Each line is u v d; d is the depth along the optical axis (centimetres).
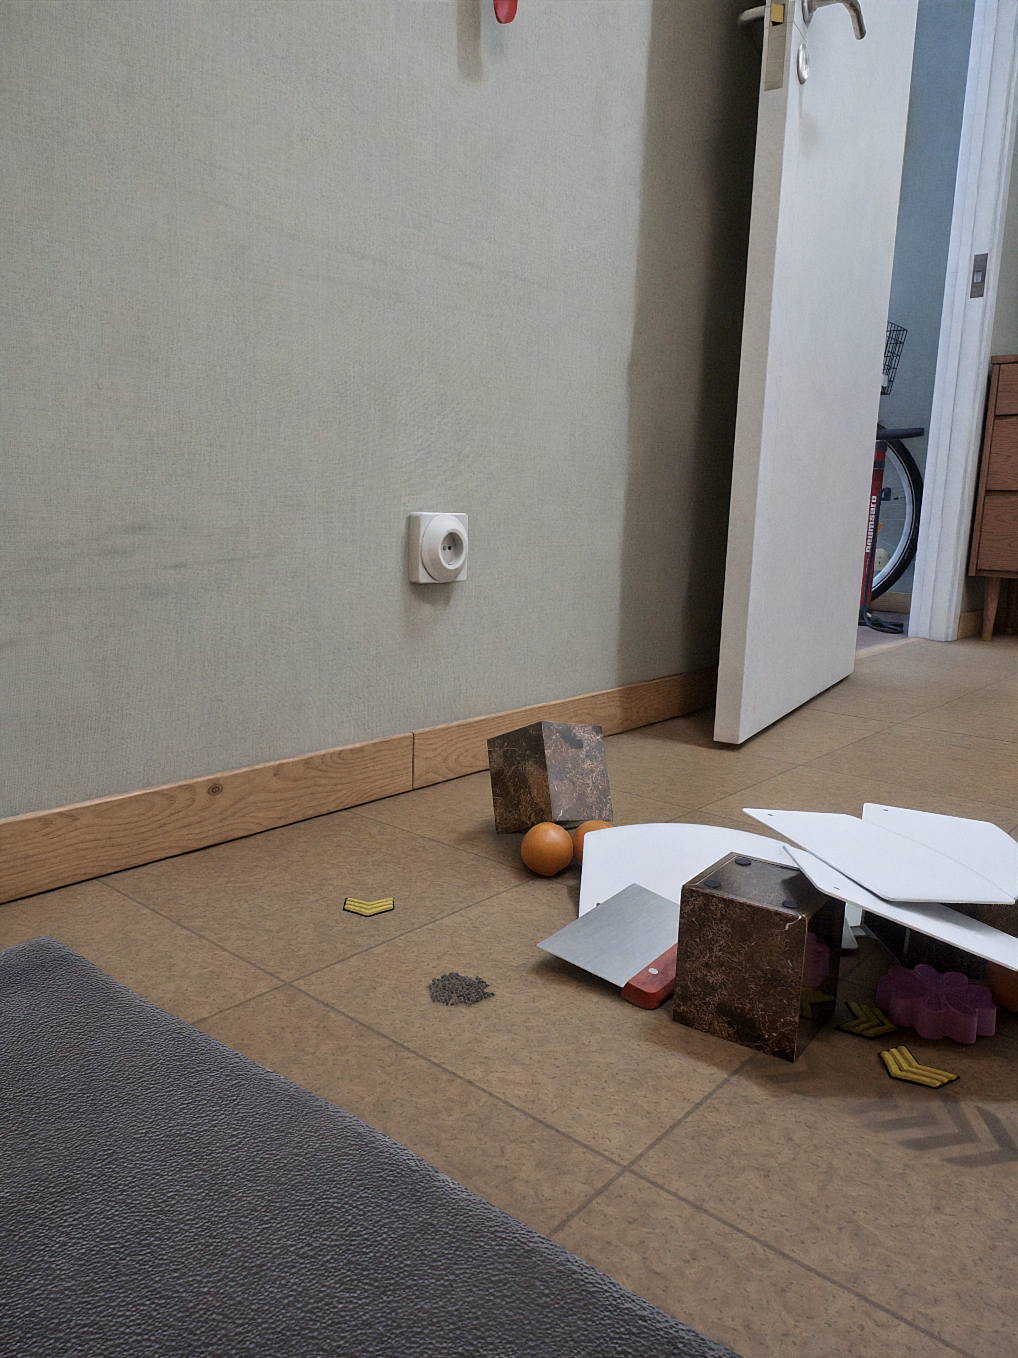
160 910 84.7
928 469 279.5
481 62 114.7
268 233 96.5
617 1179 52.6
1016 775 137.9
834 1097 60.6
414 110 108.2
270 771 104.5
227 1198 49.4
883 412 358.4
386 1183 50.6
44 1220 47.8
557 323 131.8
